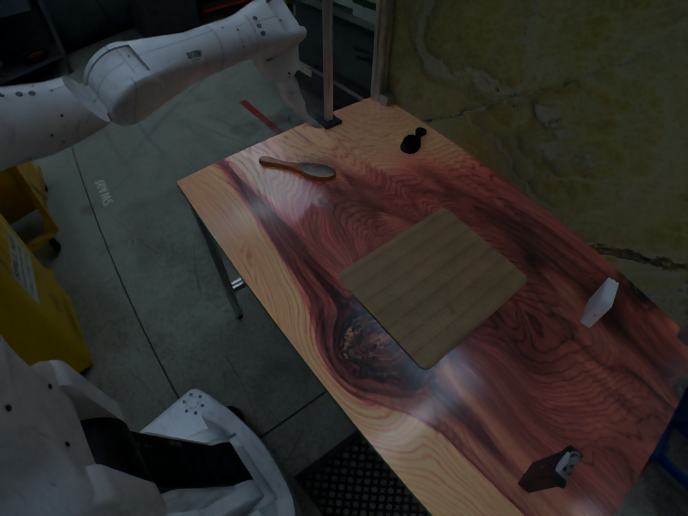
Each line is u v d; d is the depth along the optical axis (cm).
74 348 129.0
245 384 142.2
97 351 147.3
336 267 84.5
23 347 108.8
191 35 50.3
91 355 146.0
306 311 77.9
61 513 29.5
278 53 65.1
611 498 53.8
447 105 106.4
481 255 86.4
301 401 138.8
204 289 167.5
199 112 253.0
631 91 62.0
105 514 34.5
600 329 74.9
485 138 101.4
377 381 69.3
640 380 67.1
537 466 54.8
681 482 101.7
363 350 73.0
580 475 56.9
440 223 92.0
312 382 143.4
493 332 75.1
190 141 232.6
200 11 392.3
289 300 79.4
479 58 88.9
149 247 181.3
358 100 216.9
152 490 45.7
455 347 73.3
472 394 67.5
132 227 189.2
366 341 74.1
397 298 79.5
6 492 27.1
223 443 84.9
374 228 91.3
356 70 190.9
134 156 225.0
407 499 117.6
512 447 61.2
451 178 102.5
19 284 103.1
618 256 82.8
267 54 62.5
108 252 179.2
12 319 99.7
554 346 72.9
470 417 64.9
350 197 97.4
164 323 156.8
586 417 63.5
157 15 313.4
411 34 102.2
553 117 80.9
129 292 165.5
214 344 151.9
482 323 76.4
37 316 108.3
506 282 82.0
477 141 104.4
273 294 80.2
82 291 165.0
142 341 151.3
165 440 63.8
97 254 178.4
